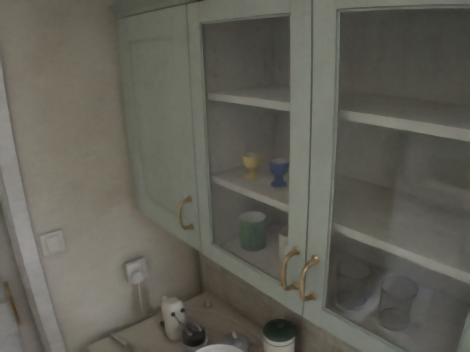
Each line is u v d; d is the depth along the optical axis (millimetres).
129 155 1402
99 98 1342
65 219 1357
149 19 1084
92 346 1453
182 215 1204
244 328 1560
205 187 1048
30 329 1619
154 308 1713
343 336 769
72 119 1296
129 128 1350
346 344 1182
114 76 1359
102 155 1399
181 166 1123
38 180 1263
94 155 1379
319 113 695
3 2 1060
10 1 1073
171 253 1708
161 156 1209
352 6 590
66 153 1309
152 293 1688
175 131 1117
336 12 618
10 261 1507
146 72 1167
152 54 1115
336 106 668
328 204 727
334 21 623
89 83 1306
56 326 1399
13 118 1166
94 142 1368
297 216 800
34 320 1580
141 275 1556
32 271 1297
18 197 1217
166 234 1667
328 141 694
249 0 763
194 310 1682
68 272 1405
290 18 699
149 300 1685
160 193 1274
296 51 702
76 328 1474
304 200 774
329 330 798
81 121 1319
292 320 1369
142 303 1664
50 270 1356
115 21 1311
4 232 1469
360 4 578
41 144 1244
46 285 1343
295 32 693
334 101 665
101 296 1521
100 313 1534
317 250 776
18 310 1566
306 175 755
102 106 1357
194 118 1014
